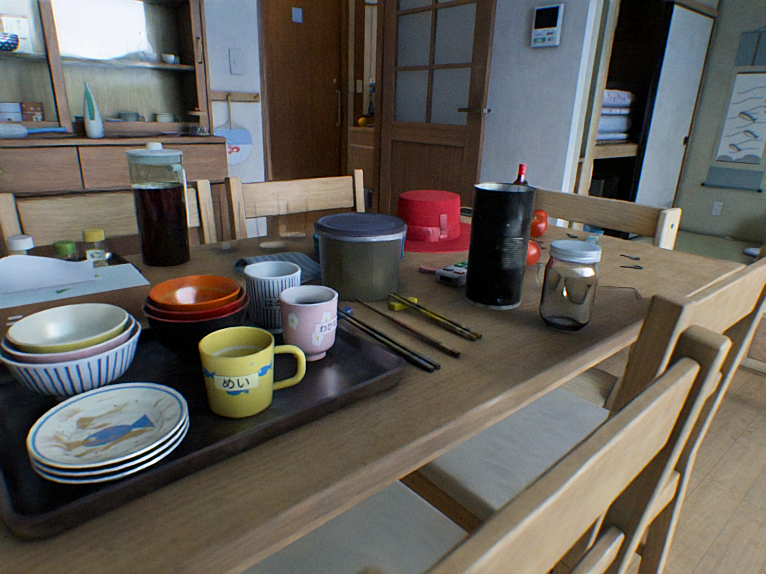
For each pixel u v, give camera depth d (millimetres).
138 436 458
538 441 988
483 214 820
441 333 758
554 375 672
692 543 1342
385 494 839
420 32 3197
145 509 414
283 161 5279
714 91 4634
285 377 609
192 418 524
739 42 4422
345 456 485
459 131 3075
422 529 772
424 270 1031
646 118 4226
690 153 4879
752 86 4410
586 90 2676
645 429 388
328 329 635
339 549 732
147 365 626
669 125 4480
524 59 2804
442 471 900
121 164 2181
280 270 755
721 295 653
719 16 4498
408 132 3427
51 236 1072
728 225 4755
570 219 1577
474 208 840
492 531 260
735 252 4284
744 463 1661
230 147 2927
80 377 505
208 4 2673
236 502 424
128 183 2219
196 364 628
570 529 343
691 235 4852
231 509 417
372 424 535
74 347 500
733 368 877
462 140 3069
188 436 496
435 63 3146
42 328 561
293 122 5233
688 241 4612
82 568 360
